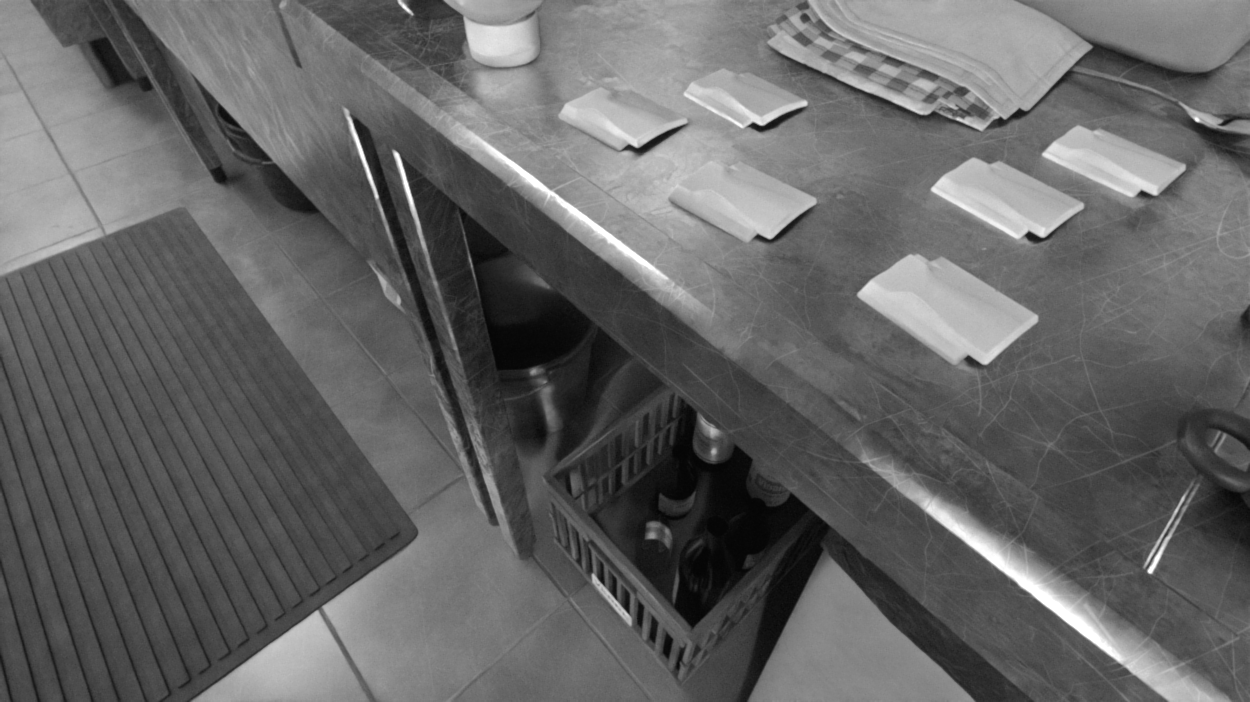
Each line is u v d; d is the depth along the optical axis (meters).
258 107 0.756
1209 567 0.180
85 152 1.796
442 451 1.188
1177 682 0.153
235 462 1.154
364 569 1.036
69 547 1.049
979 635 0.195
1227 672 0.151
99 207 1.637
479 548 1.068
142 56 1.445
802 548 0.999
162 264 1.490
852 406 0.200
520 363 1.326
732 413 0.238
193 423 1.206
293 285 1.467
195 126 1.596
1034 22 0.384
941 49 0.356
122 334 1.353
